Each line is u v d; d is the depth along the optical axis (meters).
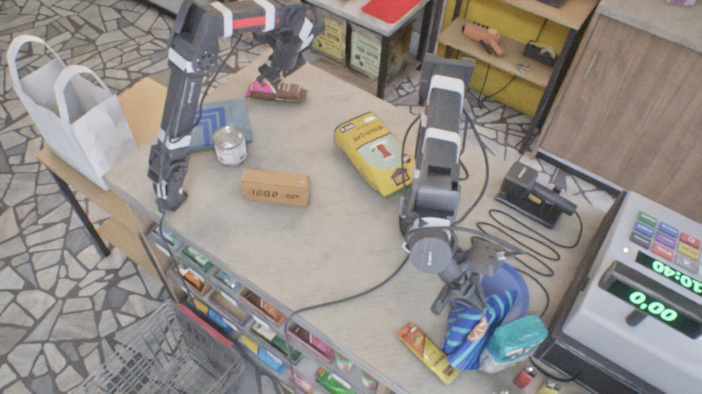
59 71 1.548
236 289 1.366
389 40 2.383
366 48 2.605
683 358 0.813
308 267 1.118
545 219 1.195
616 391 0.917
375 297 1.079
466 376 0.985
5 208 2.280
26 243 2.175
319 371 1.416
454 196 0.798
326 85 1.470
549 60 2.290
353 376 1.244
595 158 2.310
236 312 1.563
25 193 2.331
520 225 1.198
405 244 0.825
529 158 2.534
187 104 1.043
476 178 1.279
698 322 0.745
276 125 1.370
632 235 0.974
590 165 2.350
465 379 0.981
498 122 2.684
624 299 0.805
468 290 0.848
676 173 2.117
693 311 0.747
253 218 1.191
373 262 1.129
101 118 1.433
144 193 1.225
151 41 3.016
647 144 2.112
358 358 1.004
